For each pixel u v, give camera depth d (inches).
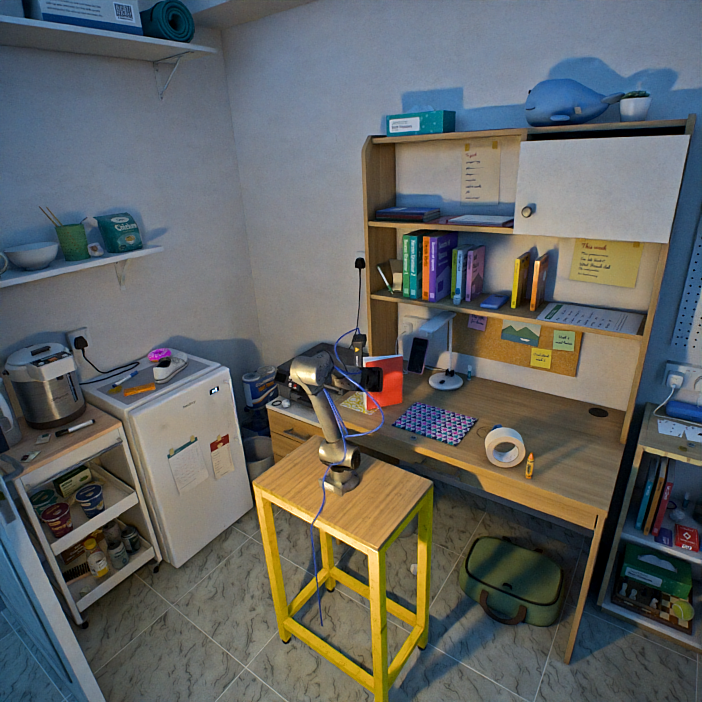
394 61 68.90
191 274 91.49
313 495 52.22
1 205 63.30
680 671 59.51
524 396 72.35
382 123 73.60
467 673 61.34
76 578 72.01
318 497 51.87
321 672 62.53
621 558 72.69
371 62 71.04
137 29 62.95
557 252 64.43
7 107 61.53
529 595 66.82
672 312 59.19
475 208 69.07
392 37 67.78
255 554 82.32
